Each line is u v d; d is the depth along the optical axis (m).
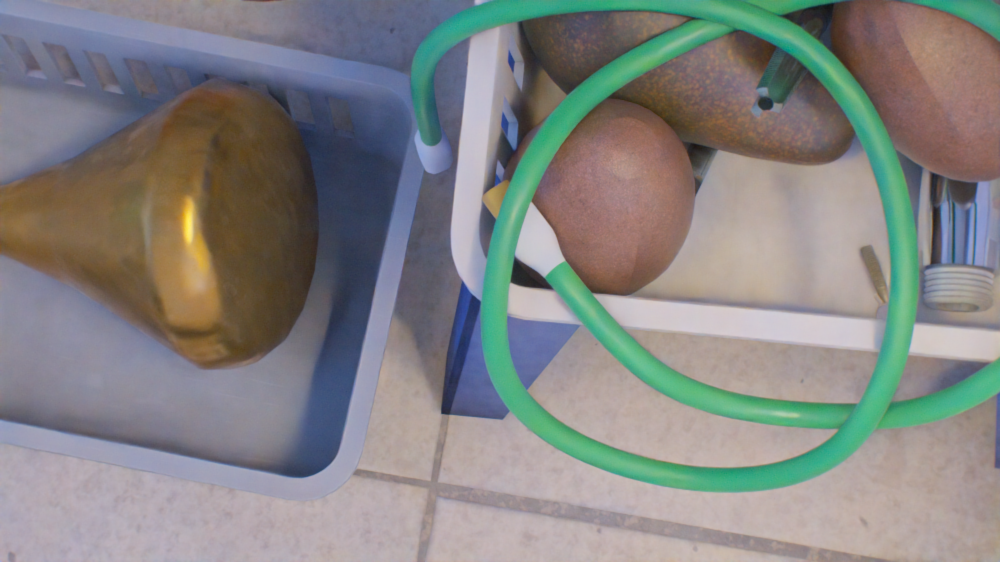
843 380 0.854
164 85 0.848
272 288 0.803
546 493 0.847
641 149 0.548
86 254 0.791
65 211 0.800
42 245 0.815
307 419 0.855
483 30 0.571
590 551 0.841
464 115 0.573
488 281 0.549
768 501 0.843
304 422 0.855
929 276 0.599
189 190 0.757
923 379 0.853
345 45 0.898
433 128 0.669
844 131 0.584
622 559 0.840
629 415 0.853
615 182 0.547
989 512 0.839
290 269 0.817
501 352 0.559
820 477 0.845
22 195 0.825
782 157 0.588
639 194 0.549
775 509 0.842
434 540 0.844
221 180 0.765
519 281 0.614
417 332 0.866
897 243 0.545
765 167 0.626
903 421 0.559
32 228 0.817
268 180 0.795
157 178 0.759
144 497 0.853
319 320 0.865
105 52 0.825
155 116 0.786
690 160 0.617
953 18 0.548
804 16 0.581
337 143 0.871
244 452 0.853
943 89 0.551
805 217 0.621
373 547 0.844
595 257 0.562
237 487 0.762
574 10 0.556
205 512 0.850
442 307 0.868
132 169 0.769
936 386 0.852
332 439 0.853
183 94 0.786
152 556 0.847
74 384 0.862
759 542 0.841
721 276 0.618
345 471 0.762
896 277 0.545
